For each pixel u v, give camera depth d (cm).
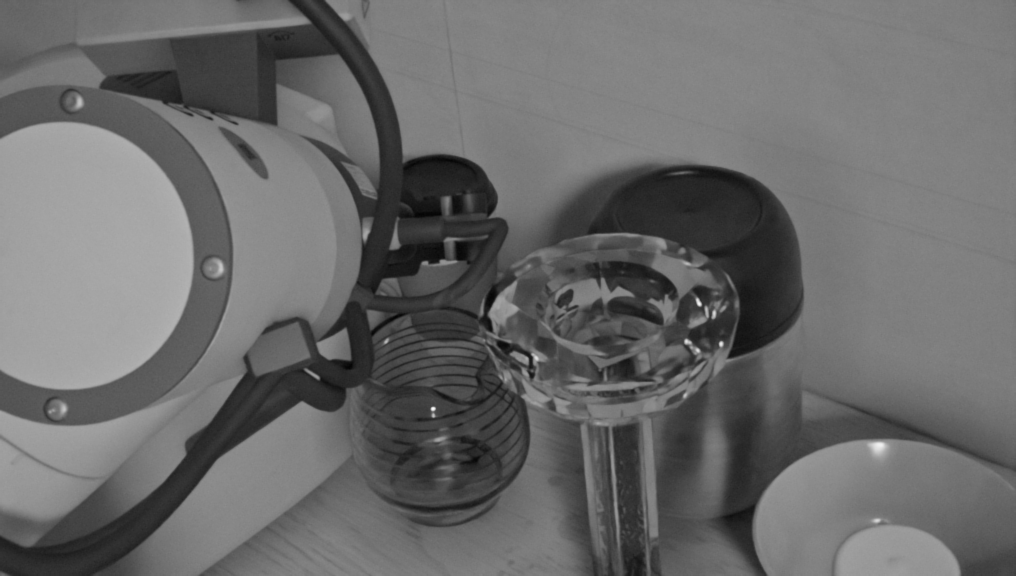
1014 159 68.5
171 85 75.3
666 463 72.7
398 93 93.7
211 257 35.3
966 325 75.1
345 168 51.2
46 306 35.8
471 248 55.6
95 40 48.3
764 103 75.9
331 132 75.4
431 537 77.5
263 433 73.9
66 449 38.2
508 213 92.9
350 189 49.8
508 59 85.9
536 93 85.9
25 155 35.7
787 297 69.2
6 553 35.8
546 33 83.0
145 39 48.1
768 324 68.9
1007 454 77.7
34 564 36.1
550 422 83.7
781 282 68.5
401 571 75.8
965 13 66.3
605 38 80.4
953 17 66.8
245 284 36.7
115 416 35.8
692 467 72.4
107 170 35.5
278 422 74.5
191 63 48.2
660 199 71.4
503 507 78.8
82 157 35.5
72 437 38.0
